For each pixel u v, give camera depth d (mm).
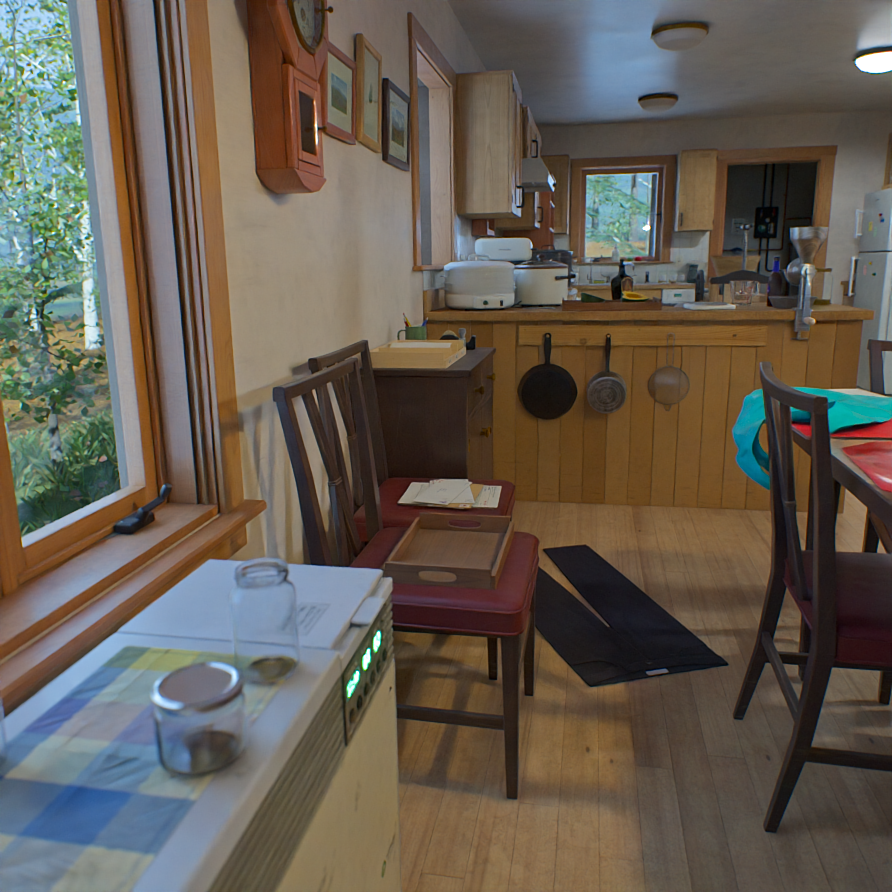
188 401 1608
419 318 3562
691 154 7271
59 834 665
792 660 1907
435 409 2535
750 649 2322
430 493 2283
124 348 1559
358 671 1065
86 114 1534
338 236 2402
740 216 9917
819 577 1442
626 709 2022
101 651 984
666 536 3284
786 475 1597
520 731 1934
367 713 1118
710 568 2936
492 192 4328
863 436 1660
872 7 4224
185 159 1508
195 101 1492
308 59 1839
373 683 1136
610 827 1601
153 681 908
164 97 1489
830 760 1528
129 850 645
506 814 1644
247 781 731
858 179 7352
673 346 3471
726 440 3561
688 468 3620
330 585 1175
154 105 1496
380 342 2914
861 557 1788
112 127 1474
